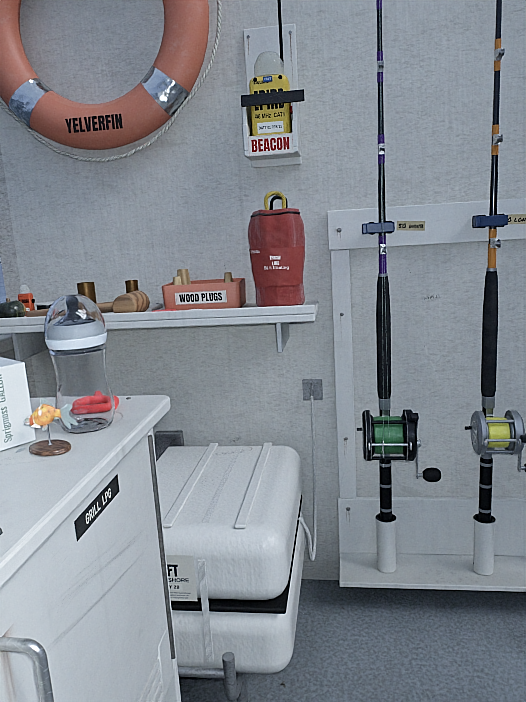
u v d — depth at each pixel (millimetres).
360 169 1452
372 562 1606
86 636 617
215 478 1356
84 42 1477
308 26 1399
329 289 1525
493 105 1273
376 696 1272
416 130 1416
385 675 1329
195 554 1112
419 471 1598
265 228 1323
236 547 1102
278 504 1221
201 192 1517
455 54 1369
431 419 1562
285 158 1459
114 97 1496
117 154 1525
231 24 1421
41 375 1690
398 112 1412
